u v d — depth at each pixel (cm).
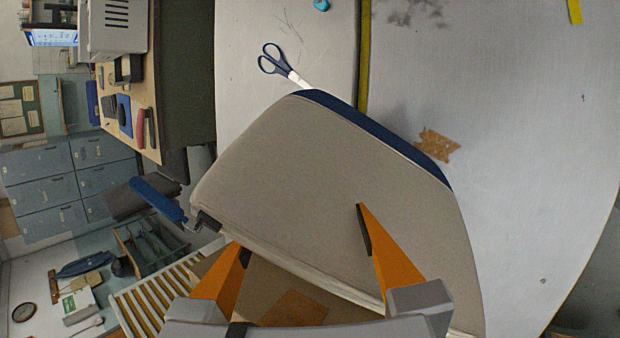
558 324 52.4
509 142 18.3
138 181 9.9
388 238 8.7
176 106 76.9
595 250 45.4
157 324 77.4
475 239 21.3
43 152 202.5
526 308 17.3
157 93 67.7
